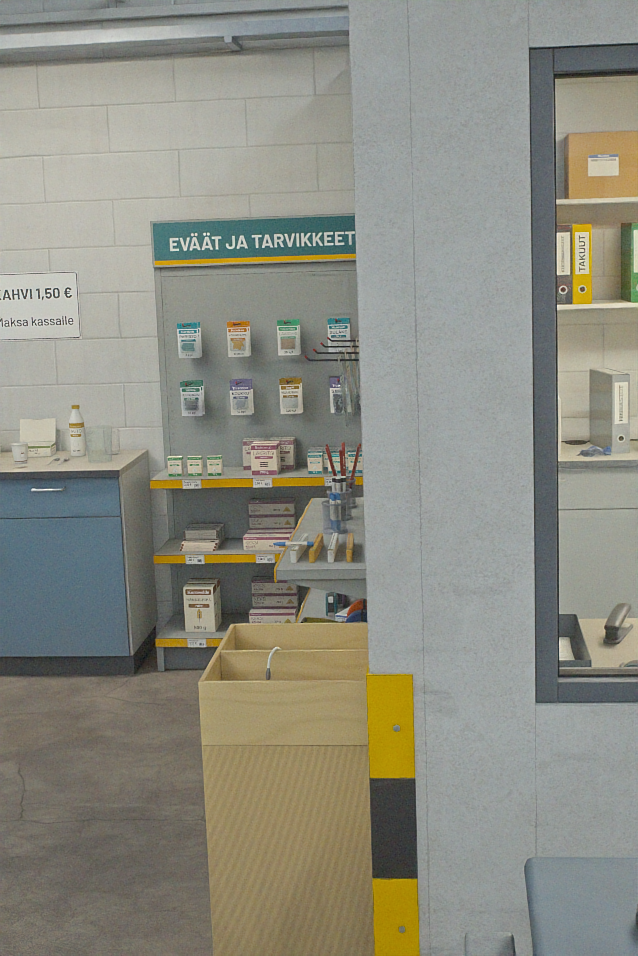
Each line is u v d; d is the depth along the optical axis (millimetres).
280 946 3338
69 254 5913
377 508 2408
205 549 5767
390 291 2339
